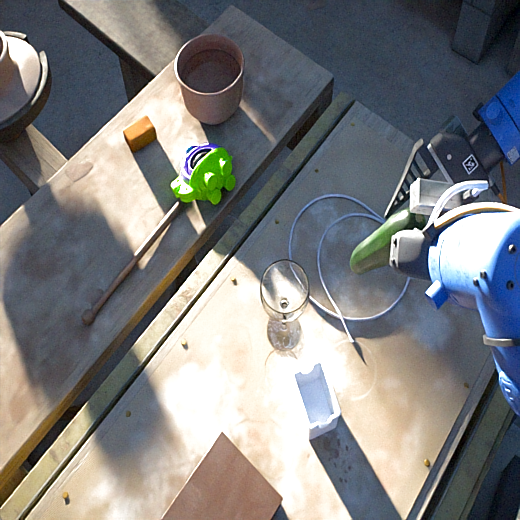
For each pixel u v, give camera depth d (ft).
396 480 3.147
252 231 4.014
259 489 3.027
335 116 4.473
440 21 9.141
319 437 3.261
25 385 3.567
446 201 1.937
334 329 3.576
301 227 3.938
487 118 2.510
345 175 4.147
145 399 3.376
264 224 3.961
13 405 3.507
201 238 4.109
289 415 3.323
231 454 3.114
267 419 3.313
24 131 4.724
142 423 3.309
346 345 3.524
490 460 3.259
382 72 8.612
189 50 4.518
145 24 5.666
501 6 8.359
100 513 3.082
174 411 3.340
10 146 4.650
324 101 4.872
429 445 3.234
